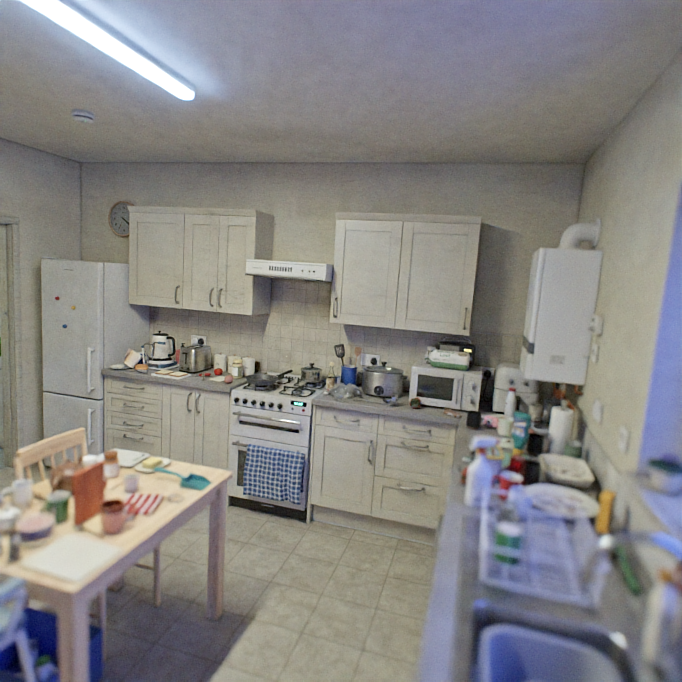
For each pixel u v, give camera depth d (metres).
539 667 1.201
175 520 1.938
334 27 1.673
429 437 3.099
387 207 3.589
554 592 1.347
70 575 1.516
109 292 3.749
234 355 3.886
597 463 2.140
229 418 3.492
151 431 3.694
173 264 3.789
